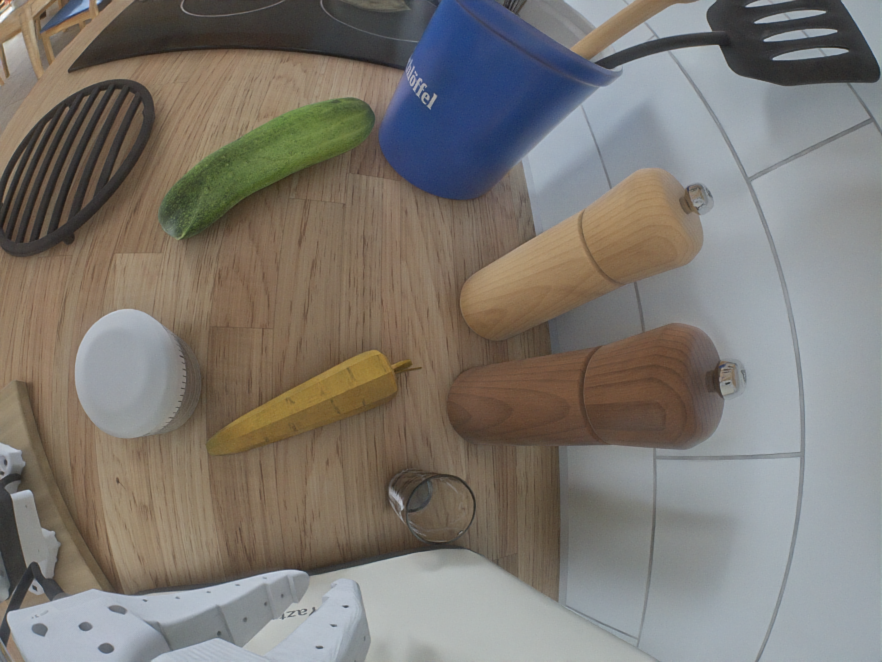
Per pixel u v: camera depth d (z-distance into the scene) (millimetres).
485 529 229
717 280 157
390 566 171
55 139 112
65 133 127
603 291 165
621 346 122
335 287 219
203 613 52
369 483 203
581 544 237
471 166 228
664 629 148
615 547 206
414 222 254
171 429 148
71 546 92
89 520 114
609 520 217
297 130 183
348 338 217
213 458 166
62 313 130
